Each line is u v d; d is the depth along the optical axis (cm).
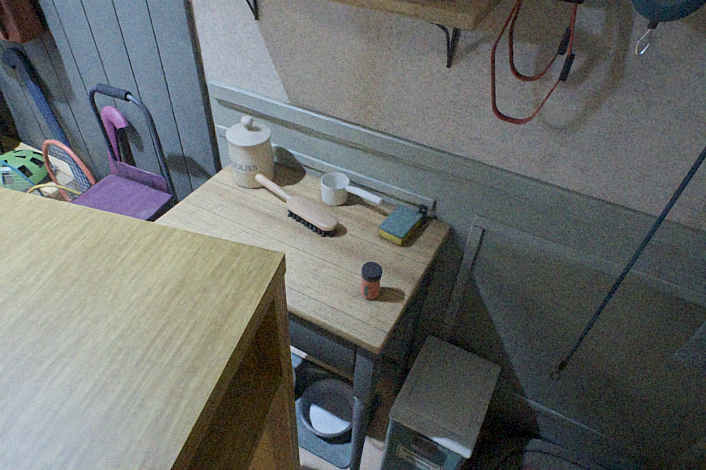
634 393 117.8
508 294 118.3
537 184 94.7
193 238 68.4
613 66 77.0
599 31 75.0
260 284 62.5
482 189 103.4
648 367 110.7
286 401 89.6
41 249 65.7
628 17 72.1
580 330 114.0
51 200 73.4
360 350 94.6
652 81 75.6
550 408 137.2
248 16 106.0
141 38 124.6
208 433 75.0
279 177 125.0
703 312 95.5
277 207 116.0
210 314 58.6
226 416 77.1
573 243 100.5
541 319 118.0
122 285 61.5
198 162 145.4
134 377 52.0
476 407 121.7
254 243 106.5
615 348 112.1
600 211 91.5
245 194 119.2
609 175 88.0
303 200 112.6
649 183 85.4
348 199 119.3
